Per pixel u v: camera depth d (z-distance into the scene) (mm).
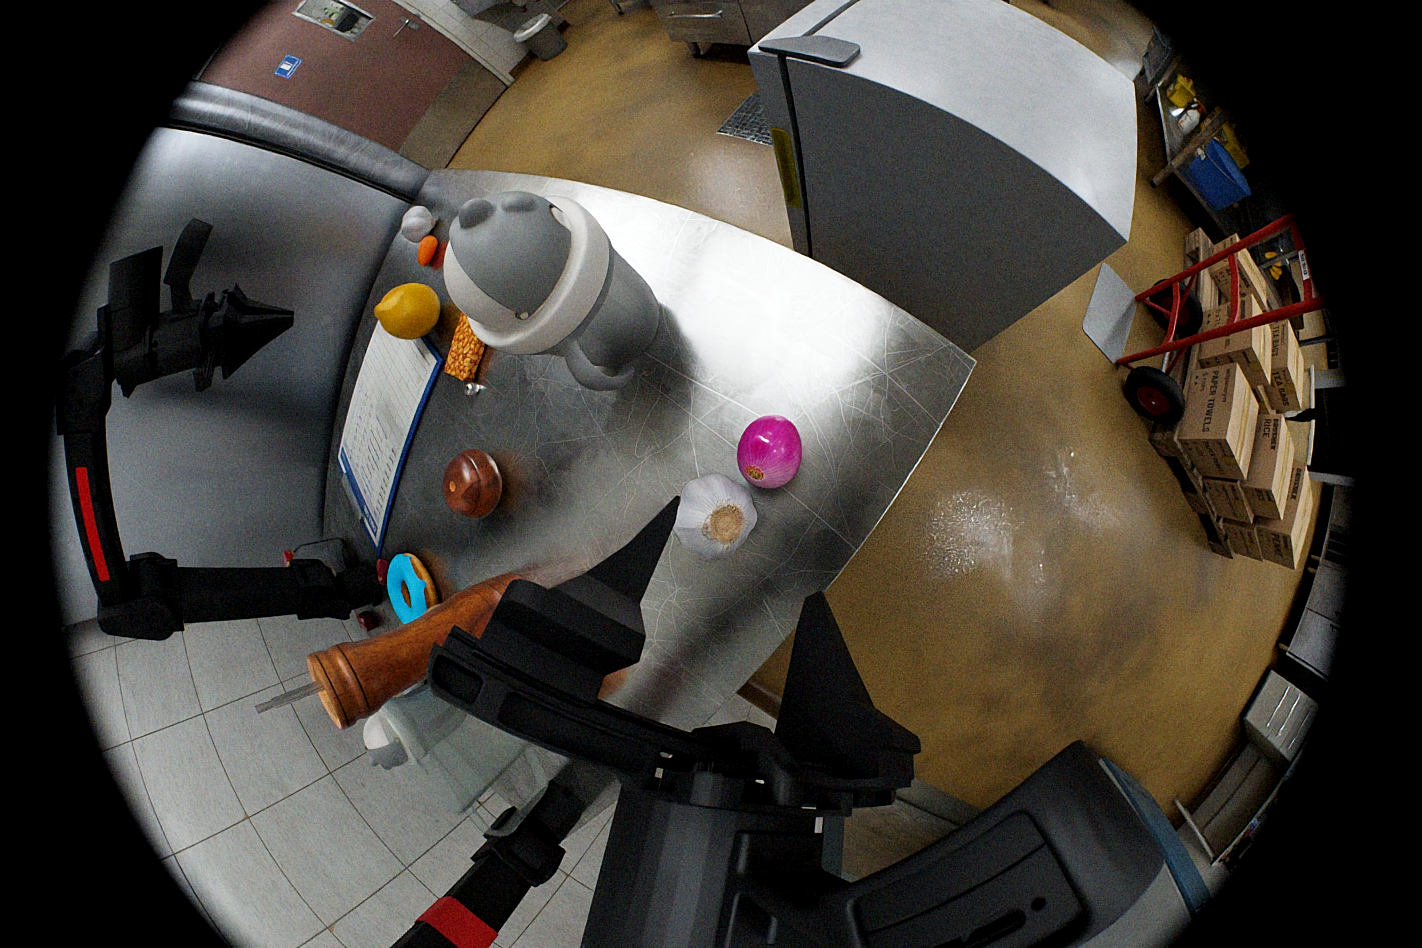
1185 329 446
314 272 286
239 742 168
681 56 998
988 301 423
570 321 152
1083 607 806
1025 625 890
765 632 246
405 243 349
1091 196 140
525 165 1304
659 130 1088
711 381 240
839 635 148
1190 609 568
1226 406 289
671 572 262
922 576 1000
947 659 986
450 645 67
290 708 302
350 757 332
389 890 186
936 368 196
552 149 1249
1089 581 796
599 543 279
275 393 320
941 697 997
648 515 263
